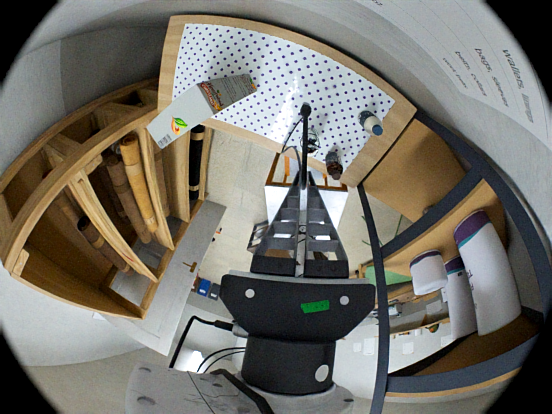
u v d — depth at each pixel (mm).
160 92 504
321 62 378
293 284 100
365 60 331
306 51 361
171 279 1516
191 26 306
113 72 508
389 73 304
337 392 56
